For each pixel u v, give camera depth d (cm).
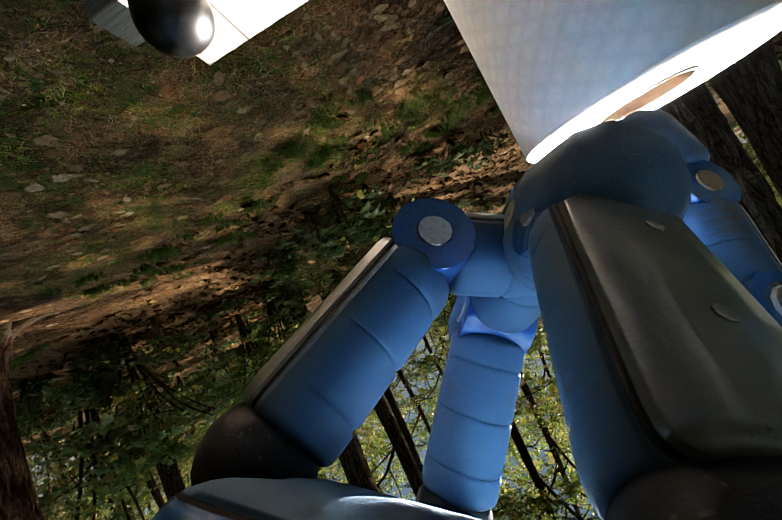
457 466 8.8
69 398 497.0
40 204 177.8
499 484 9.1
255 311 696.1
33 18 100.9
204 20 20.5
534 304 8.4
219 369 1396.6
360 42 166.7
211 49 34.6
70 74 121.2
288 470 5.4
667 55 13.8
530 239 5.8
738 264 8.2
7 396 298.0
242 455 5.3
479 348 9.3
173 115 159.3
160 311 501.5
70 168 162.8
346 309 6.6
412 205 8.0
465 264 7.6
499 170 595.2
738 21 13.4
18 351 386.7
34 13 99.6
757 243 8.5
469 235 7.8
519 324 9.0
